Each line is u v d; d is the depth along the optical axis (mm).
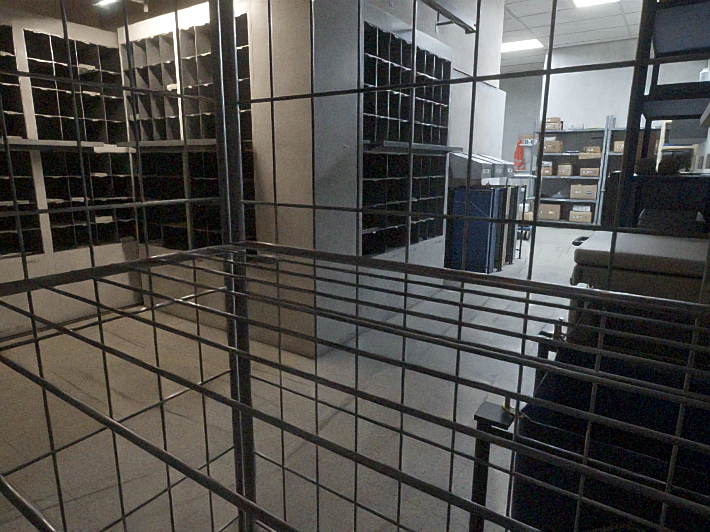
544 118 457
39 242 2965
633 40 7152
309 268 2448
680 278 1391
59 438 1796
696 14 2125
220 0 664
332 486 1539
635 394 847
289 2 2220
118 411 1993
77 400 228
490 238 4299
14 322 2865
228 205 744
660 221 2463
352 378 2313
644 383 447
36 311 2959
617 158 7548
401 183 3219
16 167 2964
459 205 4467
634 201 3054
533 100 9991
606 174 7644
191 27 2659
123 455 1694
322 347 2586
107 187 3310
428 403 2076
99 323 598
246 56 2596
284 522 152
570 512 650
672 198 3068
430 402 2085
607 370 867
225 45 676
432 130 3540
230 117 697
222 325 2960
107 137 3194
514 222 490
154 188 3393
